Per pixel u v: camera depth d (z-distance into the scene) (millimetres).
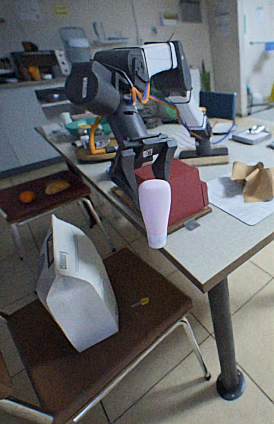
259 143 1151
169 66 615
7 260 1626
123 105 441
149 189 446
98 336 654
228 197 747
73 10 3032
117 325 677
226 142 1180
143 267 878
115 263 899
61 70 2817
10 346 1142
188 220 639
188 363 1055
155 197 456
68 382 578
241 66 4171
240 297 1323
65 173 1590
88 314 613
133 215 689
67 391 562
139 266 883
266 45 4906
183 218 643
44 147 2822
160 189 455
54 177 1545
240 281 1413
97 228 1887
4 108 2486
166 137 452
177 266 546
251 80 5444
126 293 786
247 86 4717
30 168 2849
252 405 922
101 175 919
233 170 811
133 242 1733
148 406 931
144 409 924
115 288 804
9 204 1285
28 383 1009
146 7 3568
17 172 2779
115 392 973
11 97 2494
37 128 1545
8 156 2631
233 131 1327
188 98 742
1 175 2691
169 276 1463
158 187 453
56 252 563
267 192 721
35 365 612
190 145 1159
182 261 534
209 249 562
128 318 712
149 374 1024
